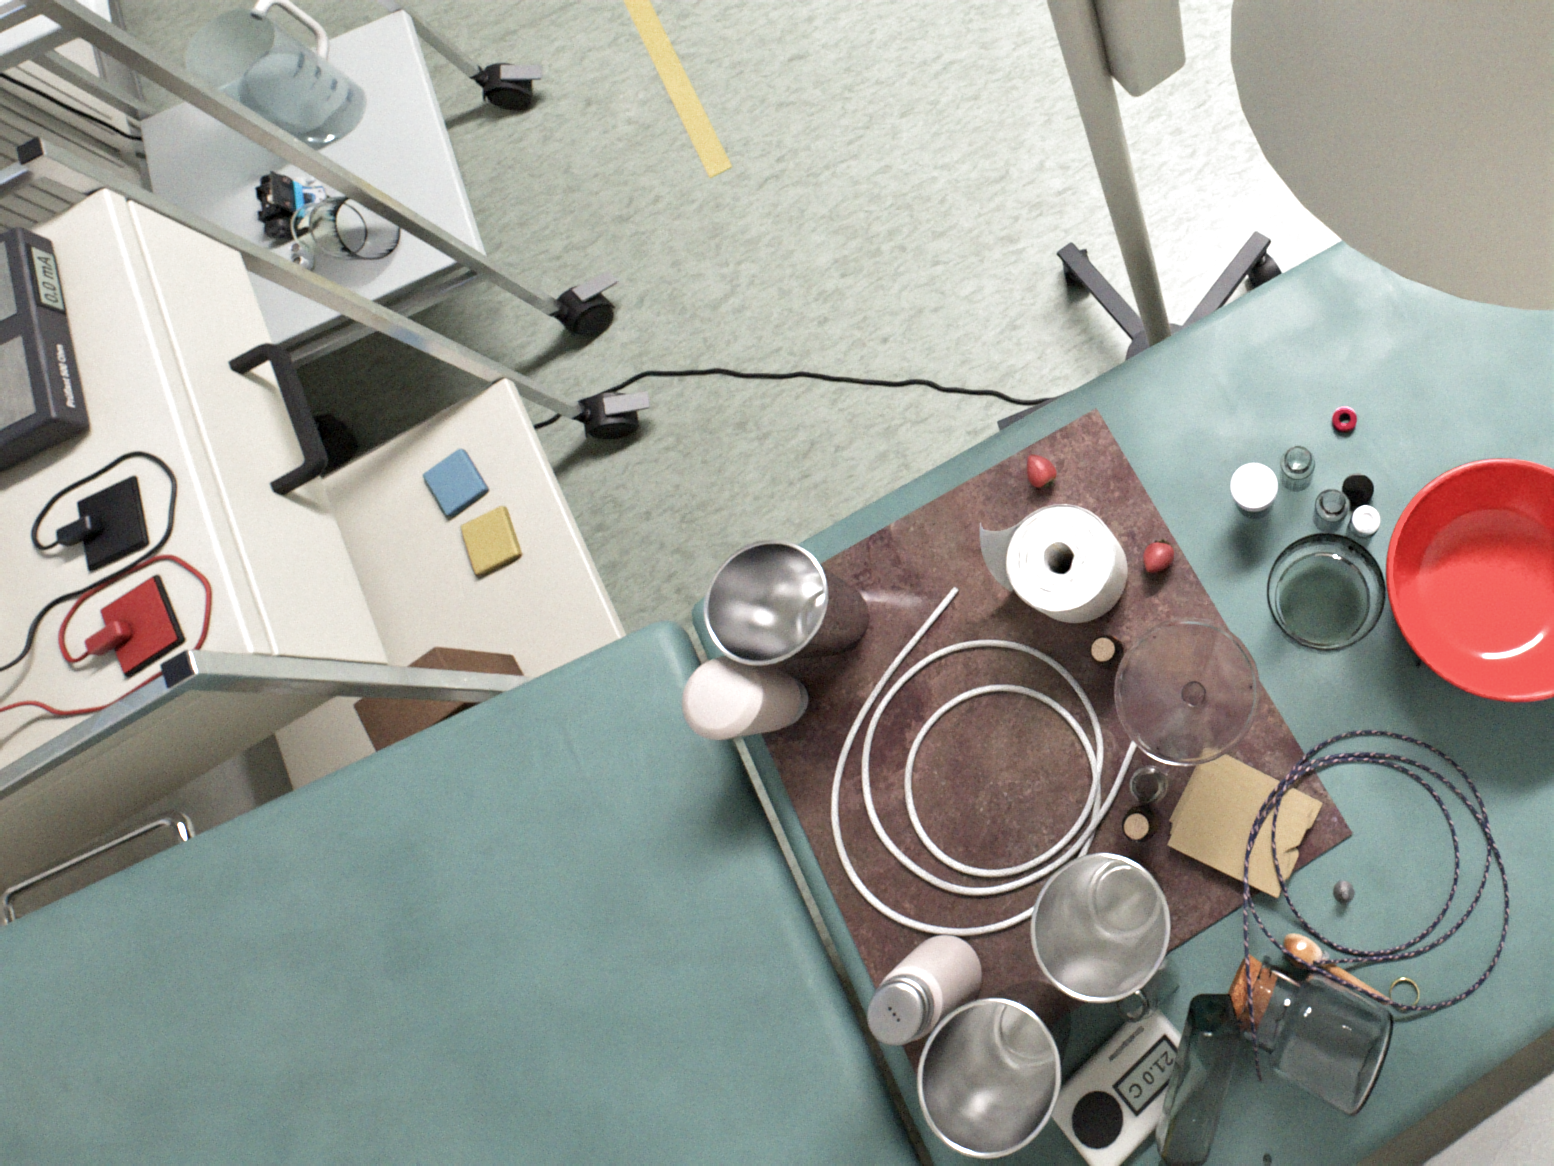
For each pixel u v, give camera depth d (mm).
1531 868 763
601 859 755
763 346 1581
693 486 1513
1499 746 791
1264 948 750
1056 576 754
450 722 778
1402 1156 785
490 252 1644
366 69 1462
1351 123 275
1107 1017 738
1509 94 246
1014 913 758
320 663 763
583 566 1225
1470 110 251
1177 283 1598
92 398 780
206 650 716
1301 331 903
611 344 1588
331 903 714
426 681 856
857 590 837
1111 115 829
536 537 1238
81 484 757
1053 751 794
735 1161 693
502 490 1257
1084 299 1593
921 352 1572
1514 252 283
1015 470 866
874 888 765
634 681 810
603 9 1792
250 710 771
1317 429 875
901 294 1603
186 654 666
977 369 1561
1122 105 1702
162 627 717
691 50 1759
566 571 1224
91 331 798
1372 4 254
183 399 790
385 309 1131
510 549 1221
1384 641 818
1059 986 633
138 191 872
